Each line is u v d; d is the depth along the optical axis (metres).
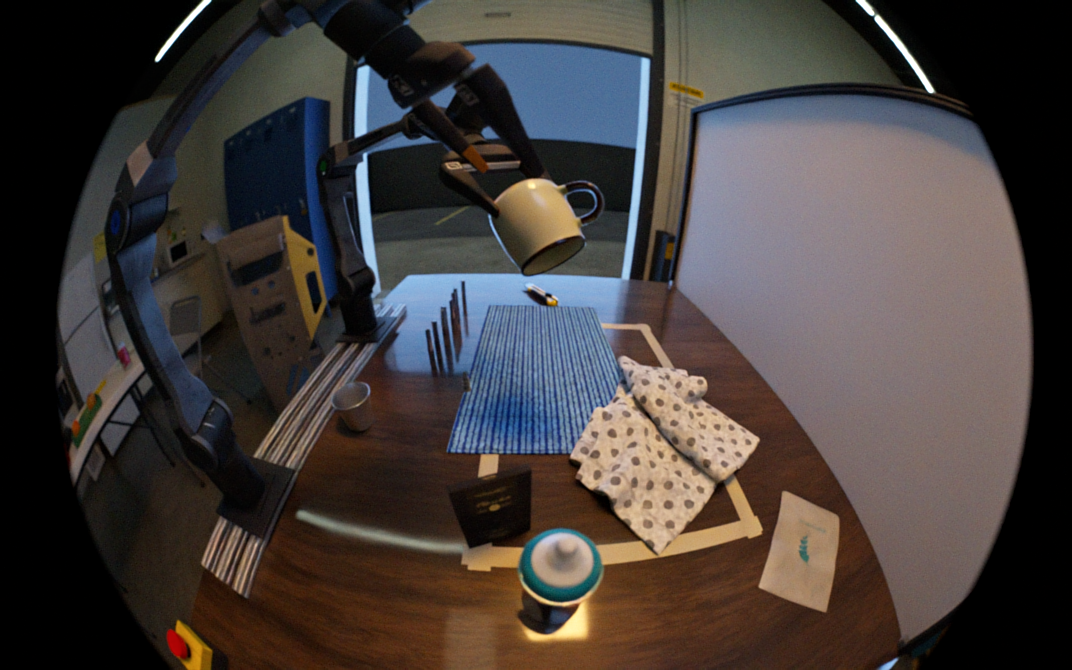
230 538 0.206
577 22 1.405
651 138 1.949
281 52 1.097
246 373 1.567
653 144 1.975
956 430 0.107
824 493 0.340
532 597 0.180
